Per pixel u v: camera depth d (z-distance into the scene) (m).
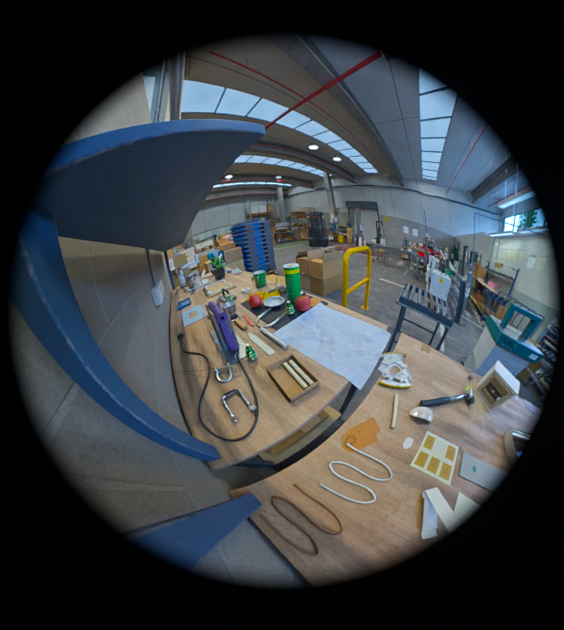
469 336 0.829
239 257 3.651
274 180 8.405
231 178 6.550
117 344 0.130
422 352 0.332
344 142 2.606
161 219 0.208
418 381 0.254
